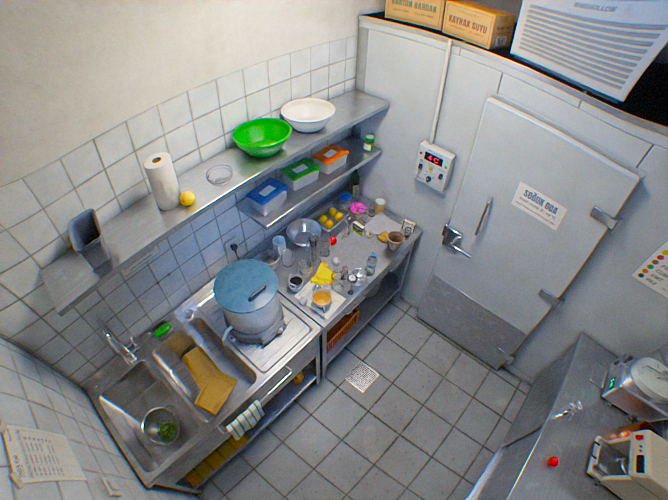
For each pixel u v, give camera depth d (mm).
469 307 2546
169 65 1204
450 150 2022
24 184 968
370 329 2998
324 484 2130
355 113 1976
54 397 1197
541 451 1493
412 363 2792
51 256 1175
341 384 2662
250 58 1498
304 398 2574
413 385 2664
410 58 1822
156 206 1411
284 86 1768
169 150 1441
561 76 1374
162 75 1206
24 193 981
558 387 1842
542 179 1624
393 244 2341
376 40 1886
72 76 926
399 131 2197
